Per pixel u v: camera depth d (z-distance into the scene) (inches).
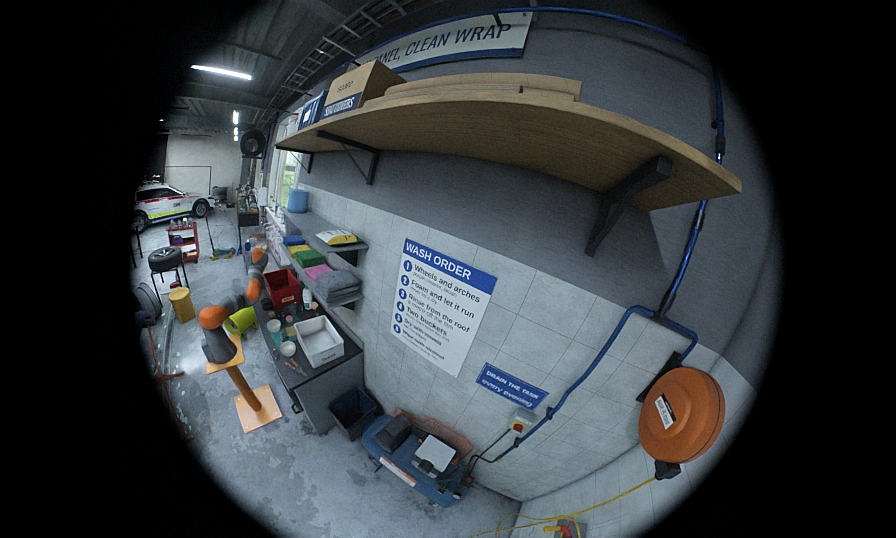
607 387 22.35
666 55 8.65
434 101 12.07
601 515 11.28
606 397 22.43
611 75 15.12
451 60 25.40
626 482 13.65
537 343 27.55
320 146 40.48
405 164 34.32
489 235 28.85
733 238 10.14
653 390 16.10
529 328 27.89
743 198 7.98
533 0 13.74
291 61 45.88
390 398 51.51
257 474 17.11
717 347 11.90
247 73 31.46
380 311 44.37
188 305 39.95
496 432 34.09
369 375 54.71
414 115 15.43
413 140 24.97
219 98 44.20
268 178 104.07
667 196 10.60
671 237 16.21
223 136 155.57
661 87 11.61
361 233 43.53
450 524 26.11
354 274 47.58
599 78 16.21
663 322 16.18
